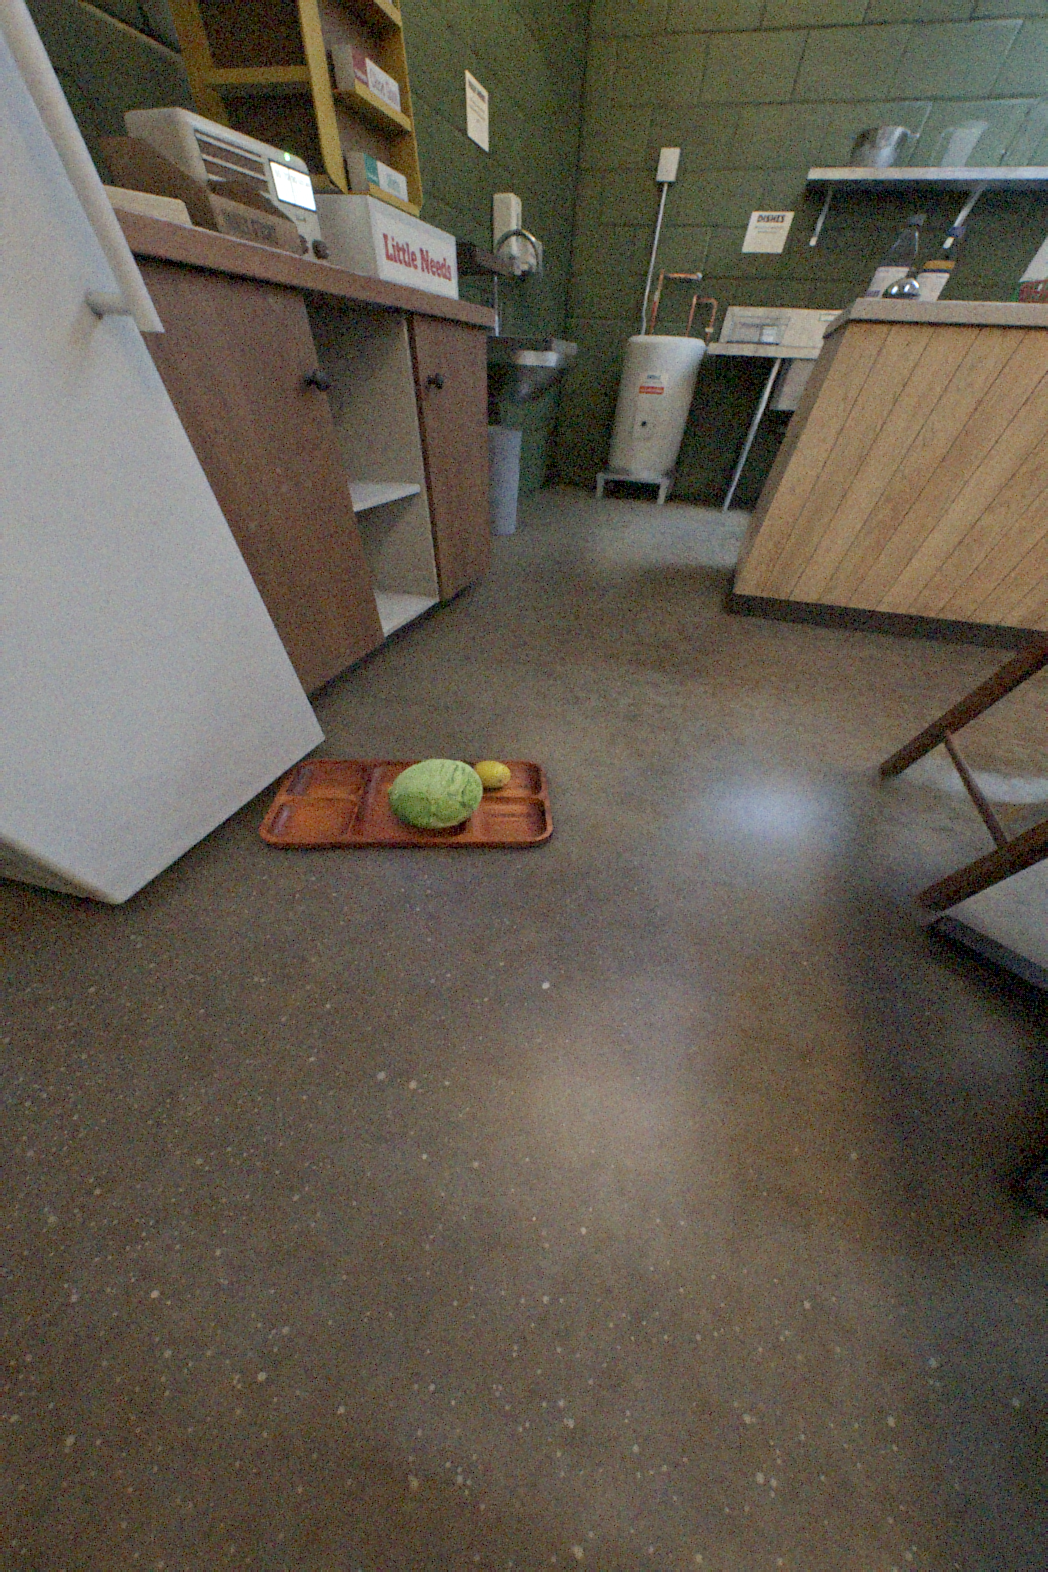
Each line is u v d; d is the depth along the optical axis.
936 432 1.270
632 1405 0.407
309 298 0.868
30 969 0.666
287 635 0.969
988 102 2.107
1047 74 2.027
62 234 0.428
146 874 0.726
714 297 2.764
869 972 0.719
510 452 2.212
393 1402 0.402
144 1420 0.390
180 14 0.820
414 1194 0.504
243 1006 0.641
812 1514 0.371
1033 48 1.991
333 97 0.863
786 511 1.496
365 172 0.923
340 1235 0.478
